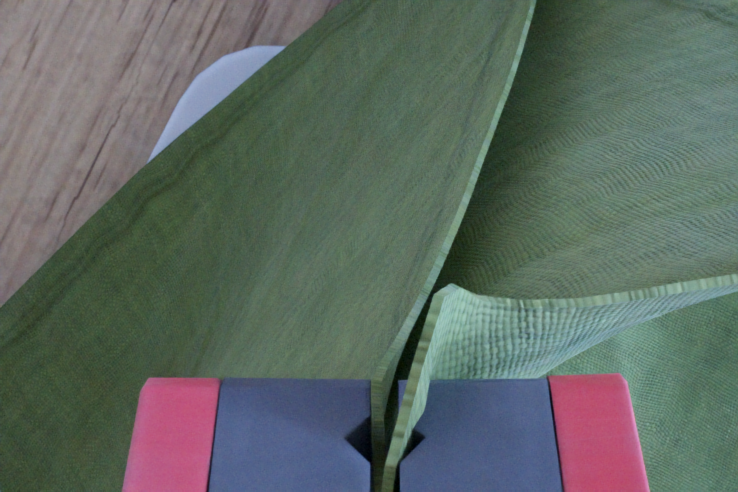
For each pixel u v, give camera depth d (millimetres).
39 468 320
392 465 97
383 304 157
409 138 220
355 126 260
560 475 97
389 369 120
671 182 158
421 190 185
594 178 165
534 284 142
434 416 101
